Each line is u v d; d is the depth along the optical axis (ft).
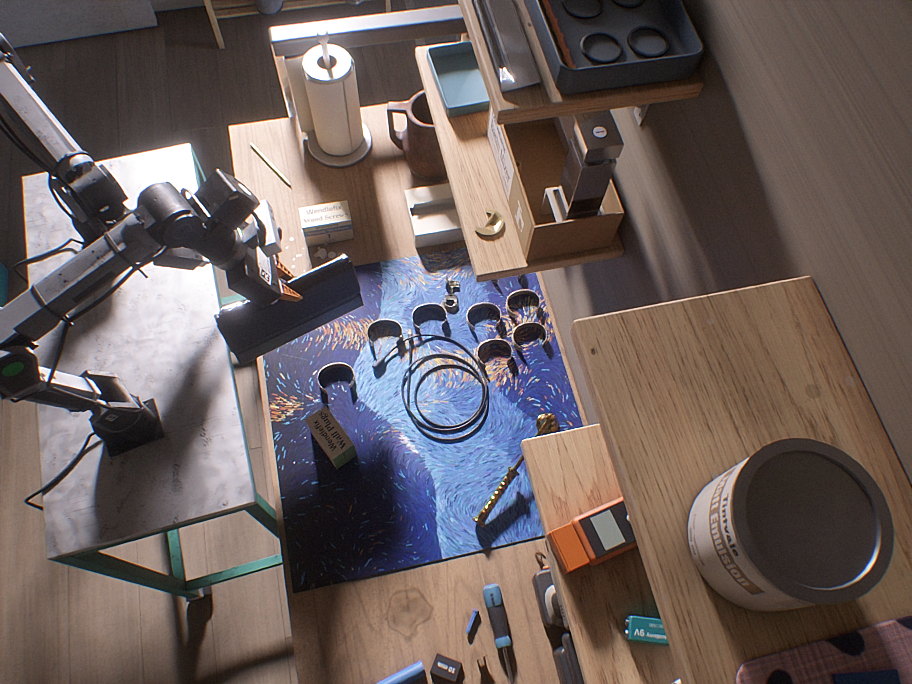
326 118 4.774
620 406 1.800
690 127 2.513
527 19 2.436
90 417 3.960
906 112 1.562
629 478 1.724
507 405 4.460
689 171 2.581
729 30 2.165
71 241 4.652
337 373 4.482
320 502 4.146
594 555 2.653
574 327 1.894
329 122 4.807
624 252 3.339
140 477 4.079
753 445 1.777
